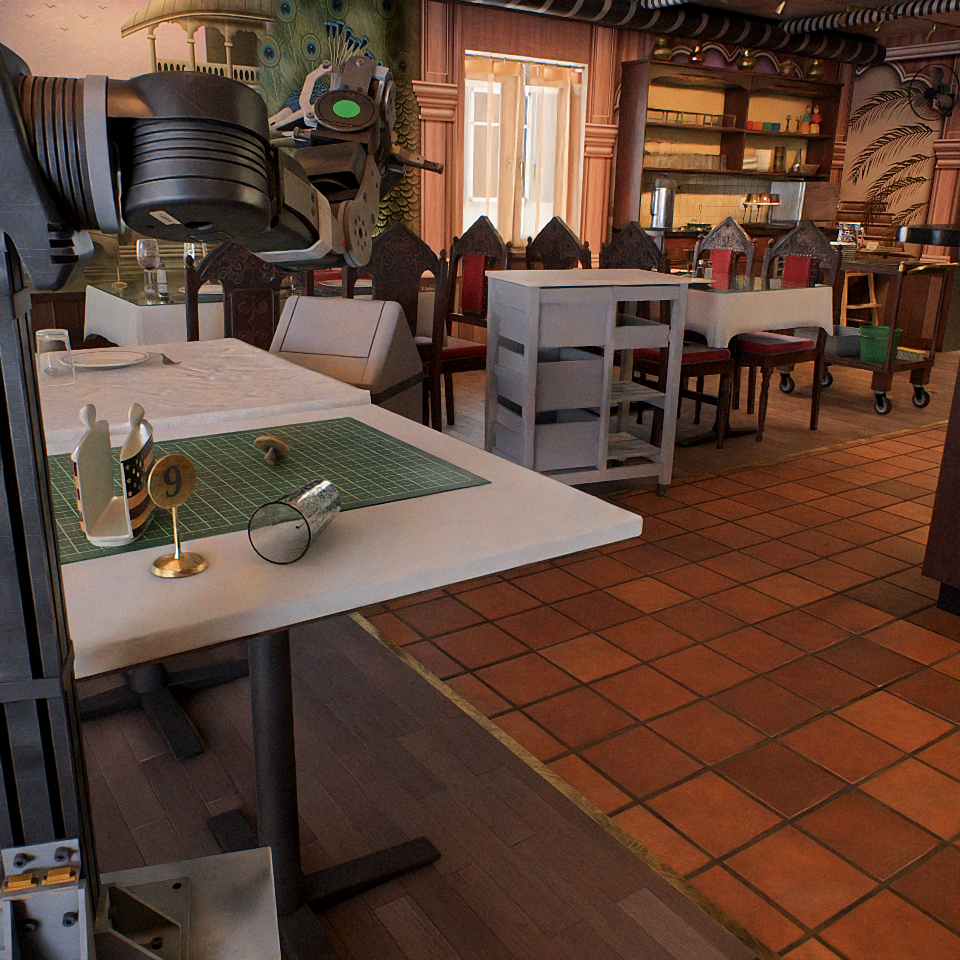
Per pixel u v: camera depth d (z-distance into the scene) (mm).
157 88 599
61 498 1221
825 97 7079
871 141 7404
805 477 3958
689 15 5954
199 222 673
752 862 1678
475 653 2402
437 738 2029
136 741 1993
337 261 850
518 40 5620
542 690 2234
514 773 1914
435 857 1649
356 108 905
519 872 1638
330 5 4926
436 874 1629
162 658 882
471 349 4143
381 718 2100
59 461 1379
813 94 6888
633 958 1460
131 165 613
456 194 5655
